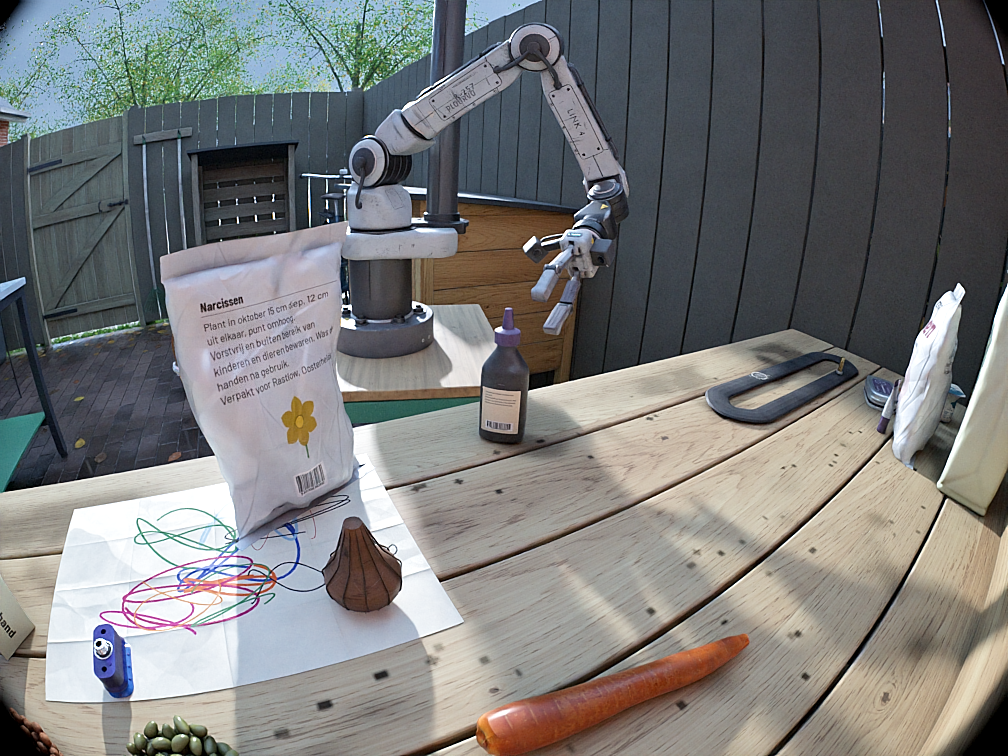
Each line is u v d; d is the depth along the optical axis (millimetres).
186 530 309
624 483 411
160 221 3041
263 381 291
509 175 1824
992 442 302
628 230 1329
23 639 159
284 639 239
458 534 345
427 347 763
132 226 2922
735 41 861
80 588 225
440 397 639
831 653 224
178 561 278
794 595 277
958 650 185
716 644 231
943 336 365
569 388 586
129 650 196
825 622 249
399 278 716
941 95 495
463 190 2191
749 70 858
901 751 134
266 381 293
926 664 188
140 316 3200
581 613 278
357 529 252
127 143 2651
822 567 298
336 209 3091
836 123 721
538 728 181
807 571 297
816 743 166
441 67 647
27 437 1292
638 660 242
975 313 550
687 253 1158
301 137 3395
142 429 1889
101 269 2898
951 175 535
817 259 843
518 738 177
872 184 692
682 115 1064
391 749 184
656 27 1044
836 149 740
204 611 244
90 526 284
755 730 186
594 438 480
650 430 498
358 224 671
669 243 1204
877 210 697
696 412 538
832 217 790
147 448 1757
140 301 3161
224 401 268
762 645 241
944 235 581
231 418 274
